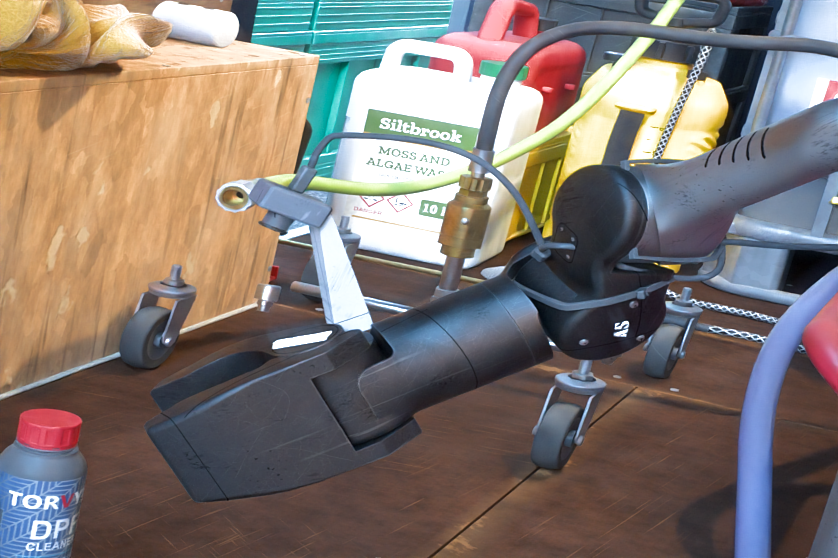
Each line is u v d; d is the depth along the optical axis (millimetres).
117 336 1612
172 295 1579
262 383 900
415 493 1372
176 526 1231
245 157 1735
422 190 1736
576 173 923
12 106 1320
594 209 905
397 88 2177
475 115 2155
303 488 1346
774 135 828
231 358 958
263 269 1874
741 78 2884
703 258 927
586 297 929
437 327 931
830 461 1622
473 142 2166
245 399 900
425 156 2189
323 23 4846
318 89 5058
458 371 930
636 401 1730
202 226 1699
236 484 916
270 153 1787
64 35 1342
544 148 2419
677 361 1914
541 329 935
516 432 1570
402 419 934
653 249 911
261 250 1852
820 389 1883
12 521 983
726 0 2257
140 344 1554
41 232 1423
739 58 2805
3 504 983
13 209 1372
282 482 918
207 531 1231
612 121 2266
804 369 1962
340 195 2236
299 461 917
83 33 1336
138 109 1502
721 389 1823
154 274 1639
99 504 1251
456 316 934
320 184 1603
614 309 933
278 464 915
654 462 1541
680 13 2652
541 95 2281
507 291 941
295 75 1778
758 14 2721
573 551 1296
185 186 1635
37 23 1296
